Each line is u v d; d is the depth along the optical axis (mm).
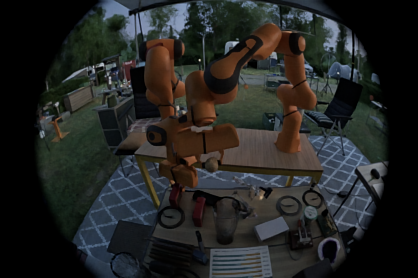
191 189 760
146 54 585
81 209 1298
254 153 932
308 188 703
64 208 1244
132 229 1200
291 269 380
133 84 2046
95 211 1314
